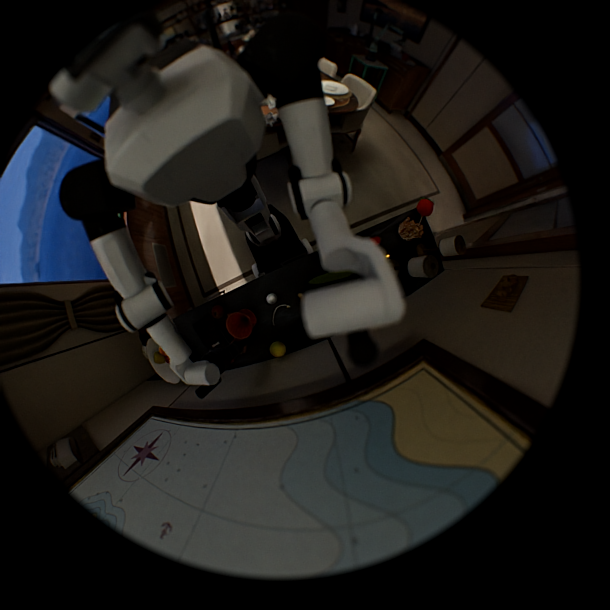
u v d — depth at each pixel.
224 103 0.095
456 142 0.676
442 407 0.094
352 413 0.187
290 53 0.060
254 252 1.300
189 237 1.570
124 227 0.190
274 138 0.854
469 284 0.276
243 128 0.139
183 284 1.541
